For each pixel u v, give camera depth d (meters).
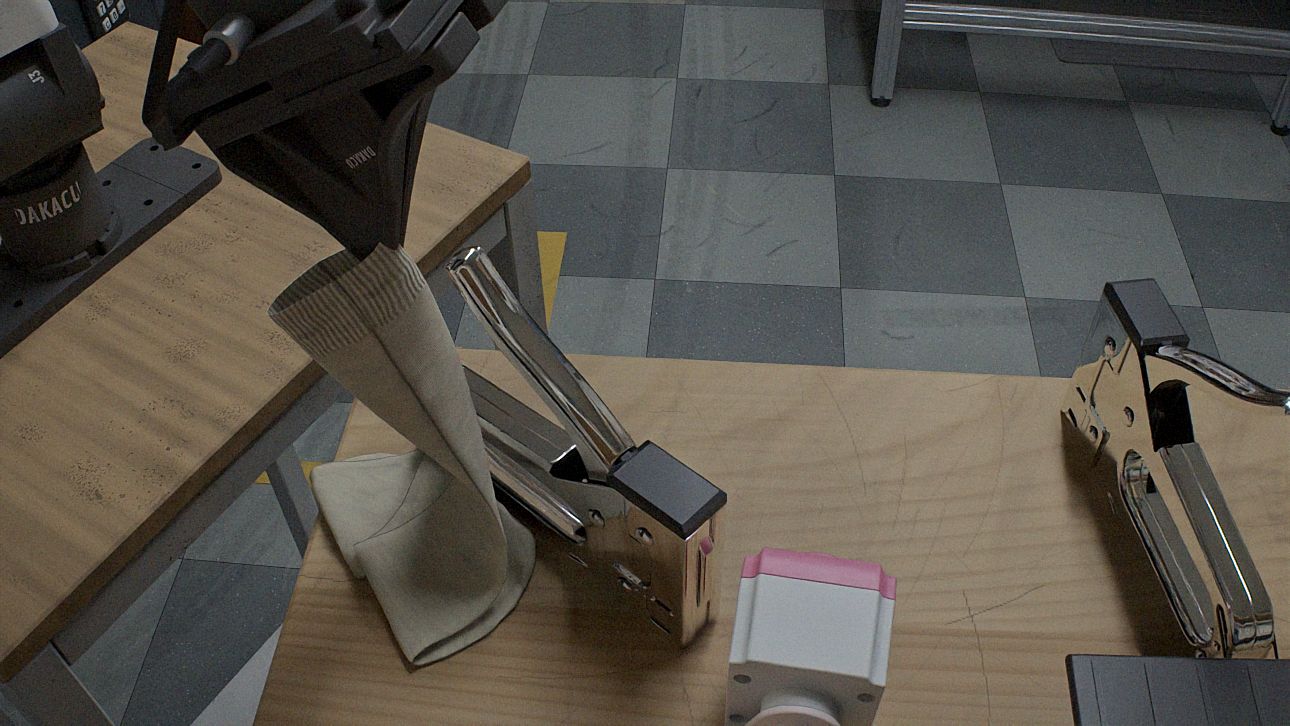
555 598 0.489
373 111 0.336
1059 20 2.086
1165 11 2.520
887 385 0.565
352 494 0.519
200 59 0.298
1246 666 0.407
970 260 1.961
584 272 1.965
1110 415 0.502
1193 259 1.953
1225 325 1.842
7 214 0.597
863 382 0.567
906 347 1.826
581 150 2.198
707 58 2.408
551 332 1.870
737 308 1.896
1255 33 2.070
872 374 0.571
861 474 0.529
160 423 0.566
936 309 1.883
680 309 1.898
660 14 2.536
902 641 0.470
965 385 0.564
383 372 0.419
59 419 0.570
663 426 0.552
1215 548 0.431
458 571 0.490
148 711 1.428
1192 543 0.440
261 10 0.309
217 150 0.360
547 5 2.578
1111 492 0.508
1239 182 2.099
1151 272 1.932
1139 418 0.476
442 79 0.311
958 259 1.964
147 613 1.528
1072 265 1.948
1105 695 0.403
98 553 0.513
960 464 0.531
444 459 0.441
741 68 2.379
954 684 0.456
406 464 0.534
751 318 1.879
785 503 0.519
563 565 0.500
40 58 0.546
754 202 2.079
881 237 2.007
